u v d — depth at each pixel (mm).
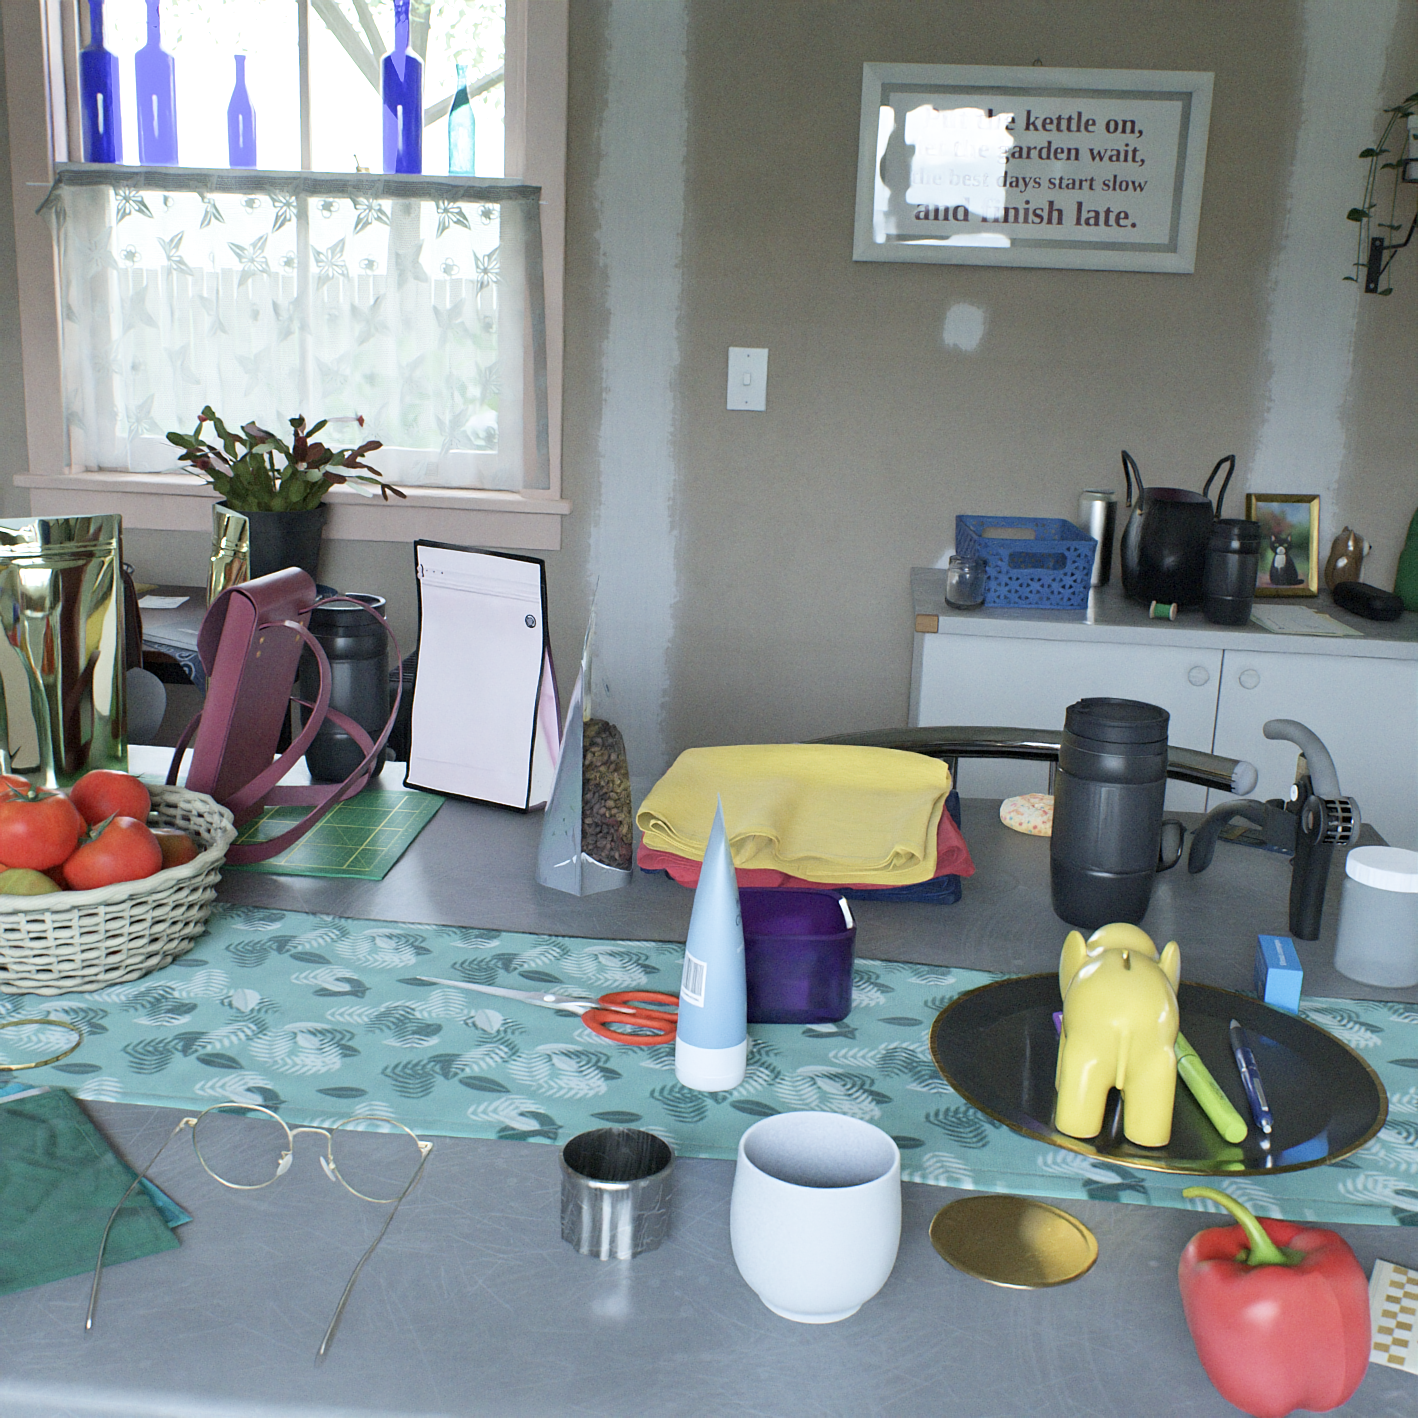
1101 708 1291
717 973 986
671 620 3287
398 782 1582
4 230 3226
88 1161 901
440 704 1530
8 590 1459
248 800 1331
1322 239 3013
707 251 3115
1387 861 1200
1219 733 2778
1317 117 2966
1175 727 2782
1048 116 2997
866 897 1328
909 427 3158
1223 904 1352
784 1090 1017
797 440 3182
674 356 3166
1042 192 3029
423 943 1213
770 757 1570
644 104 3064
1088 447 3136
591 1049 1060
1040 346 3101
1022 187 3030
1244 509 3137
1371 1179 941
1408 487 3101
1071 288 3072
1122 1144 958
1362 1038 1118
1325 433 3091
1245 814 1339
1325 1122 992
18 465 3334
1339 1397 725
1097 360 3098
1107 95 2980
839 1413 733
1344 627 2783
